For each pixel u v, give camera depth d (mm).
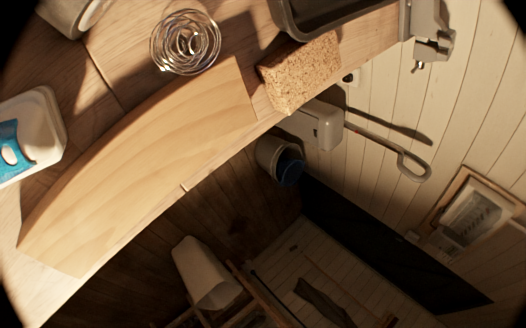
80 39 86
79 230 118
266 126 248
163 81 144
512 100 340
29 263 107
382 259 1755
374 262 1887
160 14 114
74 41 83
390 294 1749
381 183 1114
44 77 79
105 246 140
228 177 1492
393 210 1160
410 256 1352
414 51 394
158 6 109
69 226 111
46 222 95
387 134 874
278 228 2426
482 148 512
